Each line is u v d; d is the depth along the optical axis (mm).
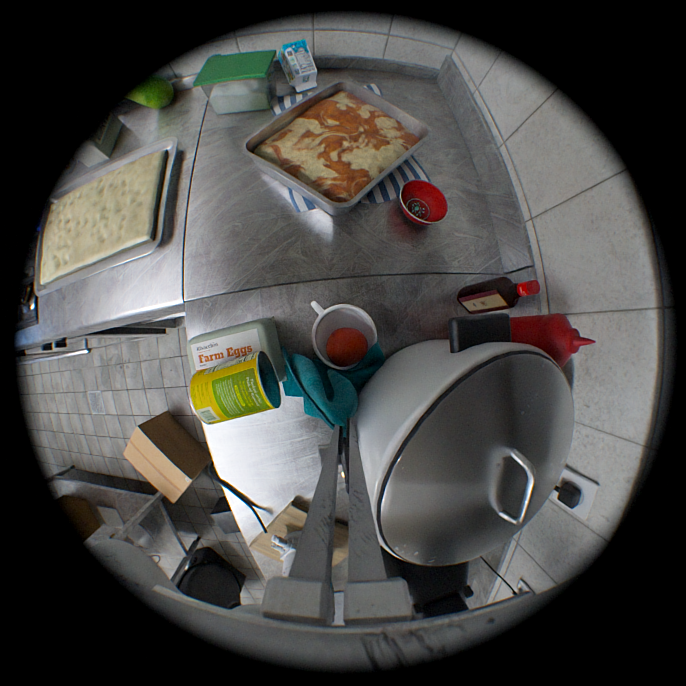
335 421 130
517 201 324
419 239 392
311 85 343
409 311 395
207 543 1238
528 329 262
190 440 1168
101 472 1115
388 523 173
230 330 299
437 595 252
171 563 1201
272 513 384
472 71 275
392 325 392
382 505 172
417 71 357
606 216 171
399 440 177
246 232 360
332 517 66
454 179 396
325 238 375
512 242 365
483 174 382
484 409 173
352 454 101
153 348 1164
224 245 356
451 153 393
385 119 331
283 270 370
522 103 218
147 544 864
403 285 392
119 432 1140
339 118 318
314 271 375
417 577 292
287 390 366
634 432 157
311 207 368
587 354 244
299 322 376
